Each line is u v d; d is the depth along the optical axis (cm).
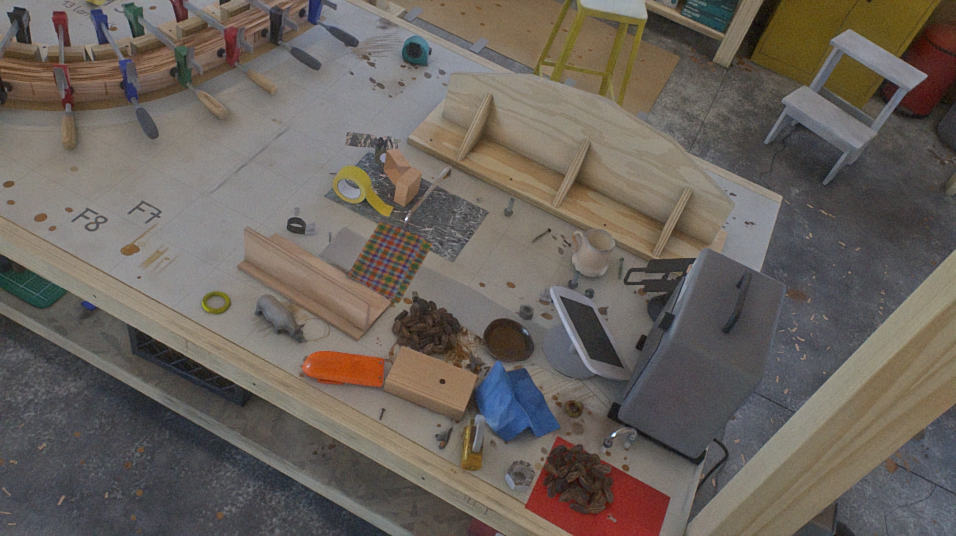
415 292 165.7
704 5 402.7
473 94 195.7
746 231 203.2
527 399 153.2
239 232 167.1
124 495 206.0
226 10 206.9
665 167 185.1
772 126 387.7
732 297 141.0
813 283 318.0
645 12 299.8
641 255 187.7
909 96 414.8
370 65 215.6
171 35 202.6
